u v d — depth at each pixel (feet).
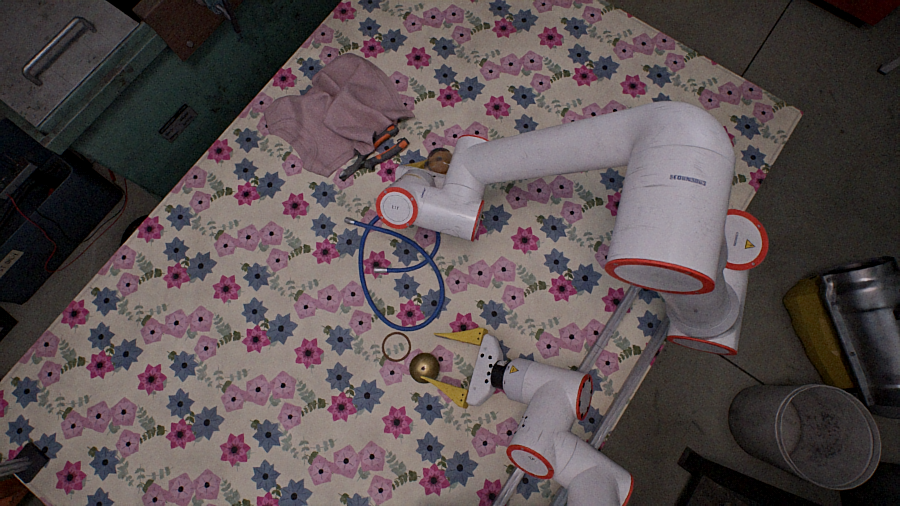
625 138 1.915
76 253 6.003
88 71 3.139
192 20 3.454
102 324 3.443
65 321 3.453
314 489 3.155
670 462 5.299
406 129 3.773
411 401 3.278
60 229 5.629
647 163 1.691
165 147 4.053
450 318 3.410
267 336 3.402
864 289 4.593
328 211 3.620
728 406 5.430
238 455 3.214
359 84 3.809
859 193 6.011
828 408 4.922
